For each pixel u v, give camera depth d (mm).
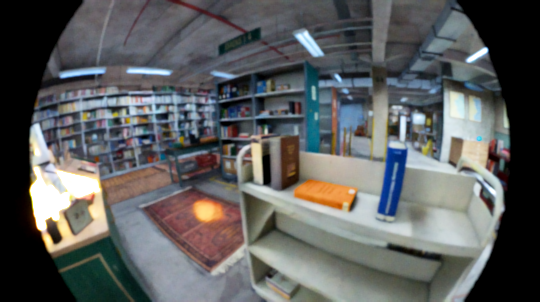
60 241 211
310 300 697
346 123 13611
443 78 2887
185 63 4698
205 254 1314
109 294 331
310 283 520
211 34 3158
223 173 3352
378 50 3011
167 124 5134
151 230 1569
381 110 3701
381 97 3624
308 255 672
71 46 1190
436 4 999
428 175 367
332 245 655
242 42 2135
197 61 4725
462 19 582
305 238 757
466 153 2366
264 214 821
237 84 3064
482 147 1959
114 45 2227
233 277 1084
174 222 1781
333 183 611
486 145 1843
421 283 356
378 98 3674
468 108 2524
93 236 341
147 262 1091
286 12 2511
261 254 697
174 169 4134
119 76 3560
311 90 2225
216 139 3673
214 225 1776
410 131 8484
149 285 856
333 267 583
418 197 396
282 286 733
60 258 172
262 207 803
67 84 2024
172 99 5082
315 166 654
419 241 253
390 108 11293
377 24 2018
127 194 2454
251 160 2859
